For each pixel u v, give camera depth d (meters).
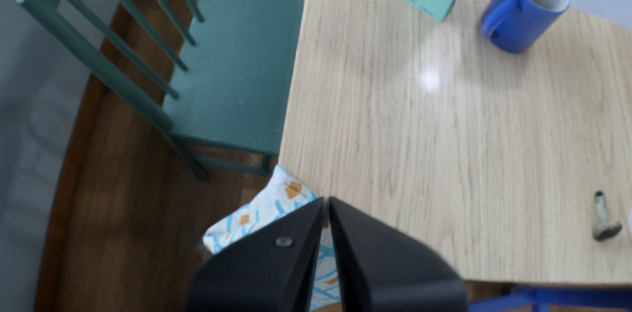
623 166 0.385
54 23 0.386
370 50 0.426
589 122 0.402
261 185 1.145
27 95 0.860
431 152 0.390
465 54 0.426
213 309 0.069
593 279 0.346
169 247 1.089
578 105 0.408
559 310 1.017
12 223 0.844
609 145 0.393
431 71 0.418
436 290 0.068
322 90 0.411
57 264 1.047
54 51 0.942
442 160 0.388
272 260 0.083
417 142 0.393
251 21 0.783
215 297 0.070
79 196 1.131
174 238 1.097
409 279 0.071
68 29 0.409
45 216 0.994
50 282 1.008
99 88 1.206
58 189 1.038
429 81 0.415
